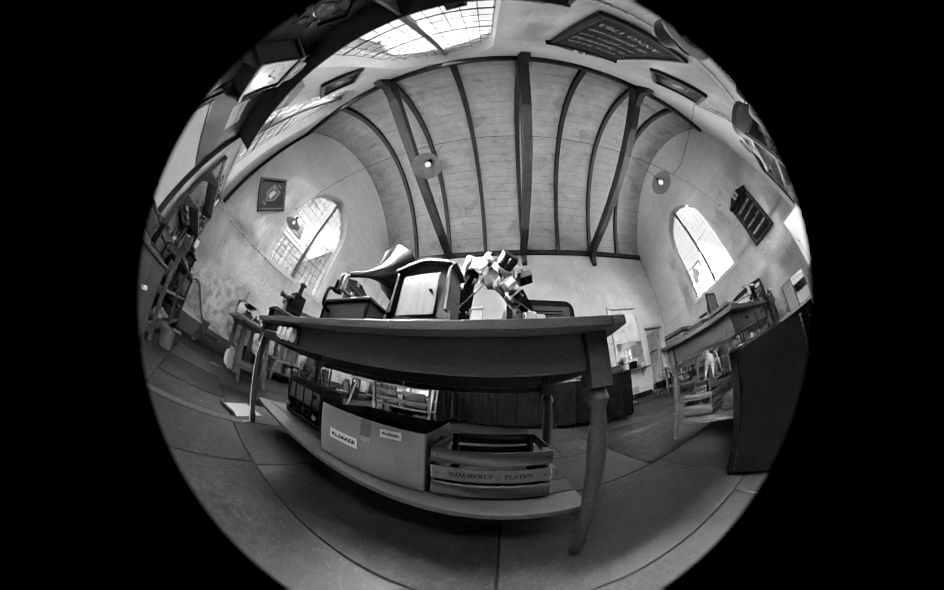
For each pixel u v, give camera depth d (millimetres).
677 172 2131
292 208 2403
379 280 982
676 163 1985
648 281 5044
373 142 3706
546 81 1780
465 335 489
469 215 6265
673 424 757
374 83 1264
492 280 580
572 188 5171
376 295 6267
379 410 876
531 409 2710
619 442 1006
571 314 709
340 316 646
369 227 5613
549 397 894
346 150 3531
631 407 1742
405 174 5250
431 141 4107
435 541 236
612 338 4472
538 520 348
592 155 3903
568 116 2845
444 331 470
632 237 5510
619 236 5630
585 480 270
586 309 5032
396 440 494
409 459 459
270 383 1468
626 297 4952
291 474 261
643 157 3119
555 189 5244
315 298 3509
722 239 1274
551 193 5452
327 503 237
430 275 633
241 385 662
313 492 249
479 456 459
